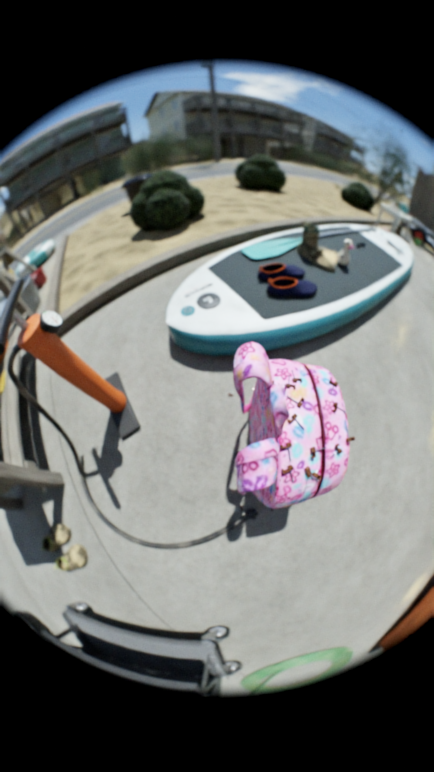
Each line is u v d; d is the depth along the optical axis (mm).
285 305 778
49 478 543
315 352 854
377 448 644
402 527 452
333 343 872
